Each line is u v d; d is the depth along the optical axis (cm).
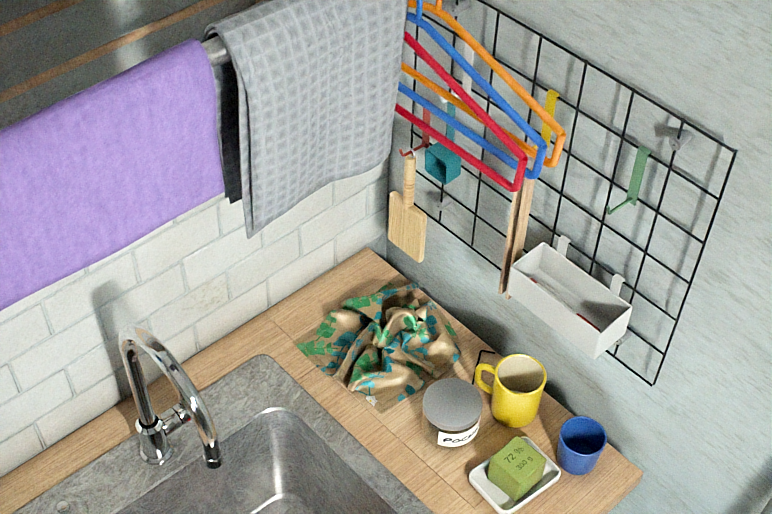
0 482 148.1
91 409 155.2
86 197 86.0
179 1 122.5
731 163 113.0
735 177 116.7
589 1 120.9
